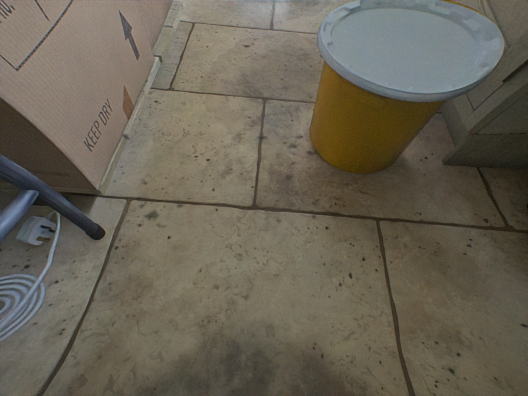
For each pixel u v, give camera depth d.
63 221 0.629
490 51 0.496
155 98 0.851
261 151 0.767
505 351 0.549
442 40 0.535
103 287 0.560
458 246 0.649
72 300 0.546
